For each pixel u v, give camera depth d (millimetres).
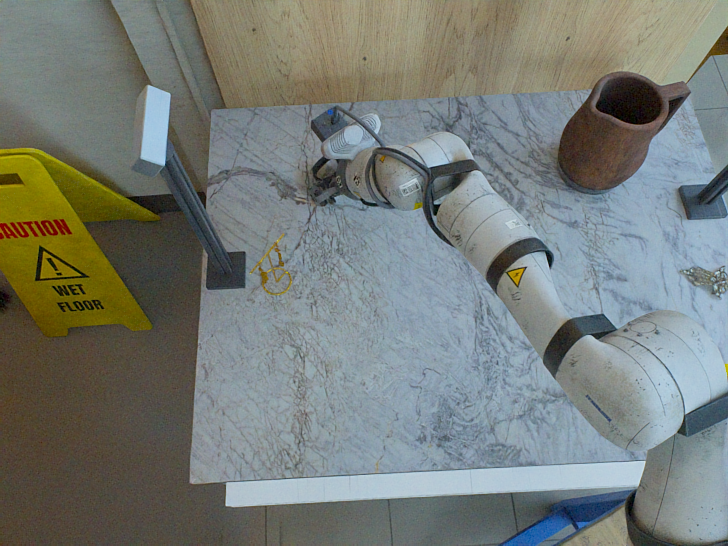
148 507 1492
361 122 769
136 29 1045
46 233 1357
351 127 802
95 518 1485
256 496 813
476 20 1035
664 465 539
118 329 1683
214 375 879
